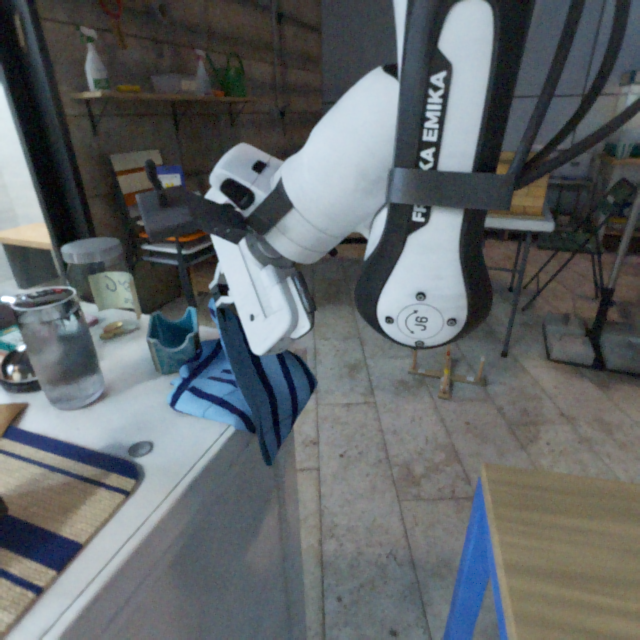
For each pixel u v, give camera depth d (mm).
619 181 2431
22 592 293
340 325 2504
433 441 1604
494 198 229
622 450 1539
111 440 439
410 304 276
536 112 215
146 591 386
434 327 282
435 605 1067
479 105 212
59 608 287
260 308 415
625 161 3269
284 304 392
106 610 308
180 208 307
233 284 443
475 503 400
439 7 193
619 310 2611
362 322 2535
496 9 189
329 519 1304
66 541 329
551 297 2814
